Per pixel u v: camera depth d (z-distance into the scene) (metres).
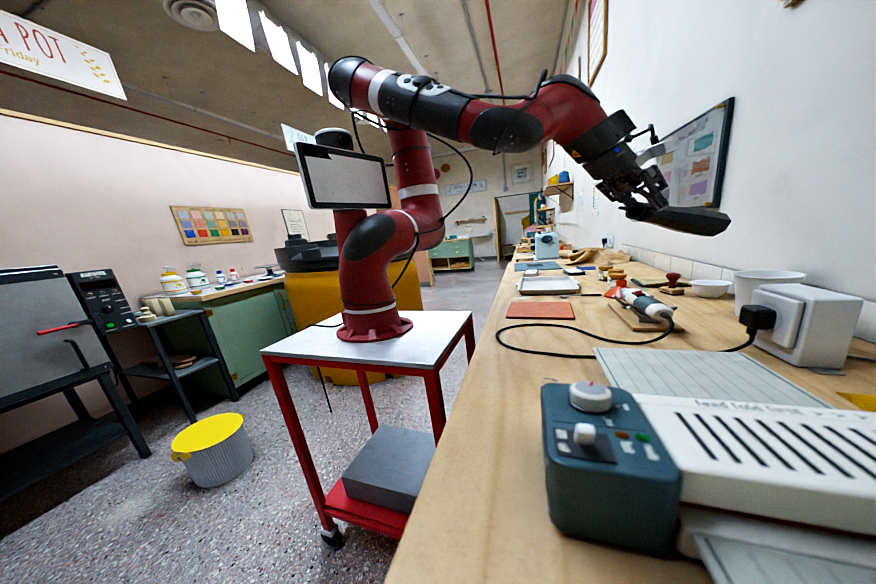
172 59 3.066
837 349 0.381
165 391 2.070
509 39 3.316
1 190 1.460
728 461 0.191
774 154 0.612
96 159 1.791
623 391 0.272
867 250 0.454
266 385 2.118
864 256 0.458
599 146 0.513
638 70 1.277
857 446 0.192
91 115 4.028
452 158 8.121
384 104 0.558
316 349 0.709
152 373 1.703
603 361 0.413
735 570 0.165
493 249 8.579
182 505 1.167
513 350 0.552
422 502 0.260
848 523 0.168
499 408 0.382
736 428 0.218
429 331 0.754
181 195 2.228
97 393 1.749
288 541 0.981
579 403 0.250
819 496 0.169
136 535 1.059
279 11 2.587
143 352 1.966
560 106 0.470
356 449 1.378
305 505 1.110
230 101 4.040
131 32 2.650
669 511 0.185
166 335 1.988
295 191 3.347
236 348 1.958
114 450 1.557
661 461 0.192
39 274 1.103
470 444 0.324
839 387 0.355
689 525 0.190
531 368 0.478
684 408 0.245
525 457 0.298
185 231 2.227
